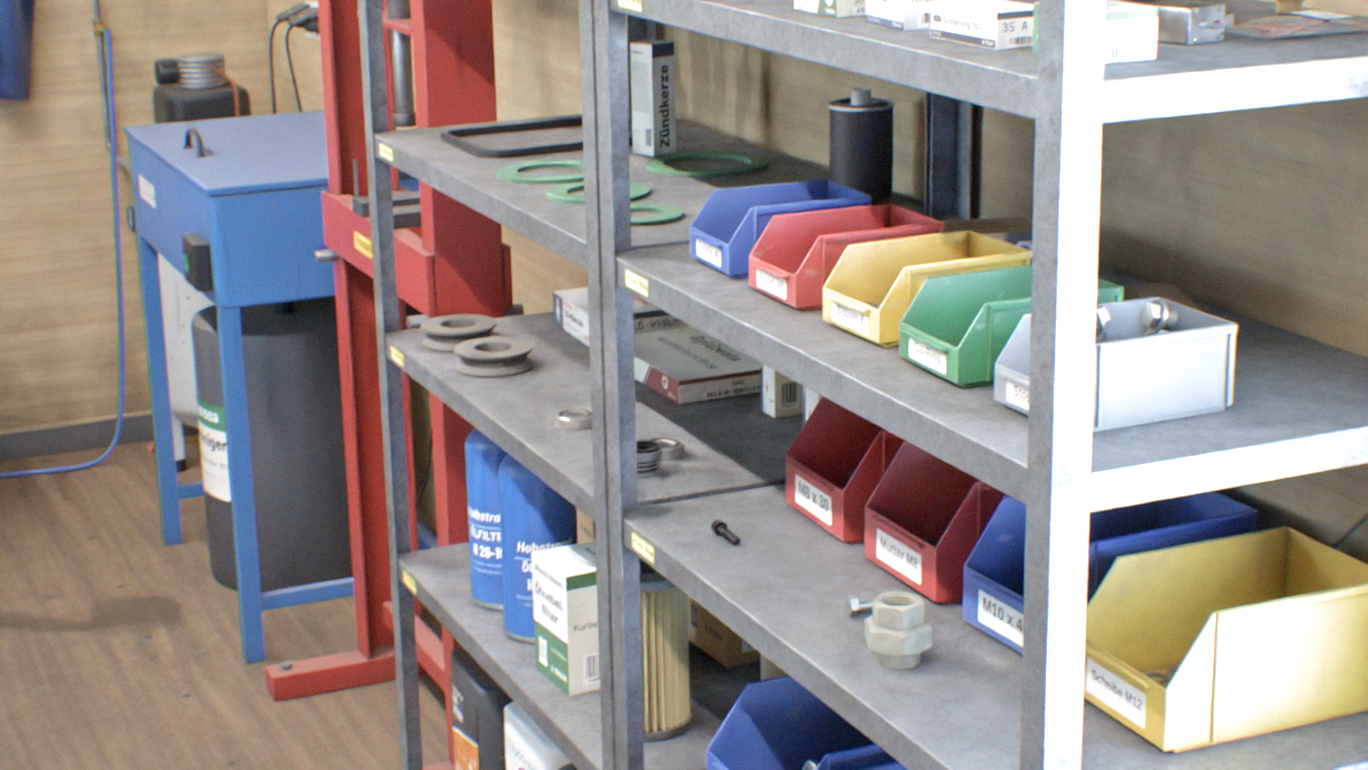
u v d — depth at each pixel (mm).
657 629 2793
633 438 2580
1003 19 1812
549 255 4011
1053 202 1666
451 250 3539
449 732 3799
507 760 3289
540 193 2842
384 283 3377
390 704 4175
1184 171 2282
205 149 4507
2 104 5440
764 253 2315
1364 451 1844
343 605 4658
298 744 4016
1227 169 2218
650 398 3028
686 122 3392
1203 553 2093
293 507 4657
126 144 5583
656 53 3040
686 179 2914
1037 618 1763
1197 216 2272
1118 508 2291
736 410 2967
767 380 2936
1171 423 1856
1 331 5571
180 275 5319
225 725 4100
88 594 4746
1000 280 2068
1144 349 1832
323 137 4618
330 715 4133
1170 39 1831
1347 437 1832
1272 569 2130
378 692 4229
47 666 4378
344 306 4065
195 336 4661
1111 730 2000
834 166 2712
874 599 2142
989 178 2625
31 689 4273
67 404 5681
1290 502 2196
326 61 3963
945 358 1968
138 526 5153
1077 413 1712
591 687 2972
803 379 2095
